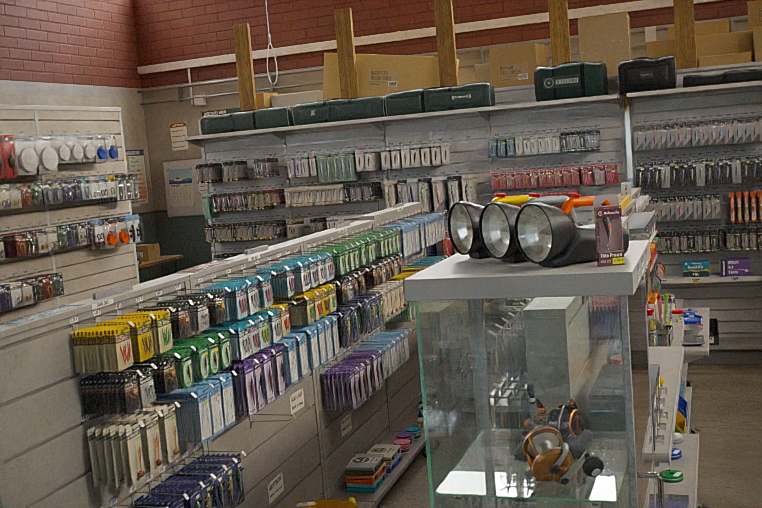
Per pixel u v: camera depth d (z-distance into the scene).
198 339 3.007
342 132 7.744
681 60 6.862
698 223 6.874
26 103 8.645
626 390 1.502
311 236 4.441
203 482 2.969
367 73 7.818
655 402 2.025
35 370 2.457
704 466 4.718
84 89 9.466
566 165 7.150
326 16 9.561
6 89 8.401
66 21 9.234
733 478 4.519
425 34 9.180
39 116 6.140
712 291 6.902
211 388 3.049
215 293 3.106
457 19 9.102
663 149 6.891
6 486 2.320
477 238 1.753
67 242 6.079
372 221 5.191
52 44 9.022
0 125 5.795
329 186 7.655
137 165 10.278
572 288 1.498
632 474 1.516
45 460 2.477
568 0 8.718
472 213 1.752
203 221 10.369
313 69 9.594
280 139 7.945
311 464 4.216
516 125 7.242
